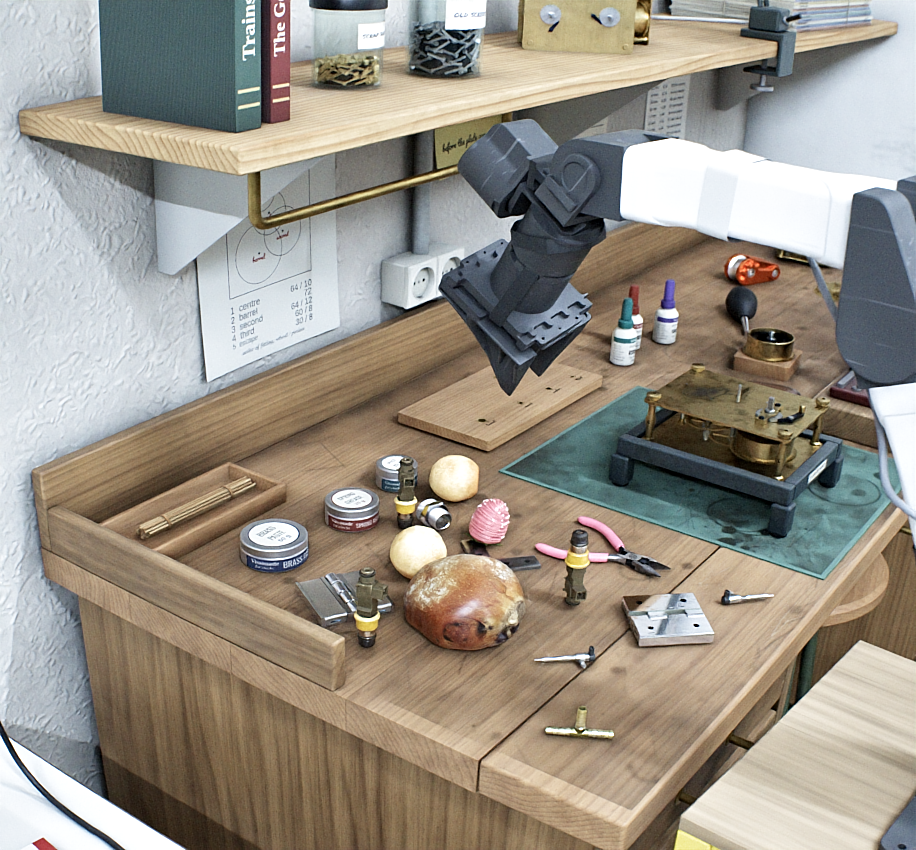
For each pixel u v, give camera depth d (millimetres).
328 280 1422
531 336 1015
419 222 1502
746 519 1275
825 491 1337
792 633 1089
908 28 2028
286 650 1008
